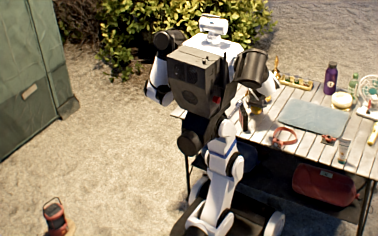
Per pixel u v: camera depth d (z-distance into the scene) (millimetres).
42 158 3349
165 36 2010
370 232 2774
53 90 3587
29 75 3351
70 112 3777
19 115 3335
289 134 2463
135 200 3003
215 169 2409
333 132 2432
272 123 2548
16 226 2834
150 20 4132
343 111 2588
